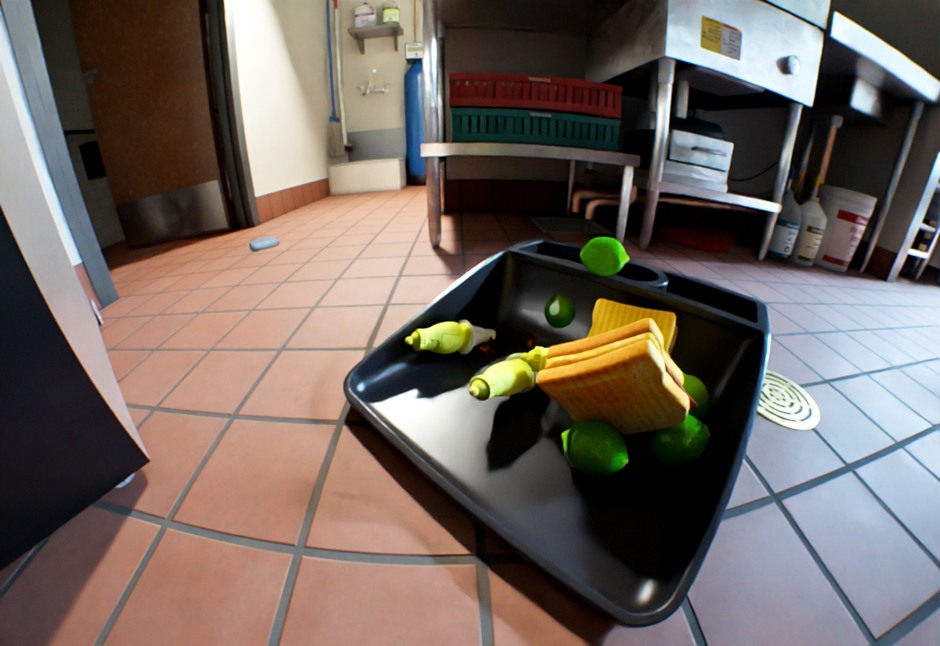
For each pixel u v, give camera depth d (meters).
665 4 0.572
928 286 0.969
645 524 0.231
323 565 0.206
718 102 1.076
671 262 0.877
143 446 0.258
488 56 1.146
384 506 0.258
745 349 0.318
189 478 0.254
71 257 0.521
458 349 0.457
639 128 1.130
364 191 2.454
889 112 0.707
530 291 0.523
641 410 0.259
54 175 0.440
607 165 1.406
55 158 0.433
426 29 0.631
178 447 0.286
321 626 0.165
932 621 0.094
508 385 0.335
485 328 0.521
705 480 0.245
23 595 0.111
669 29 0.599
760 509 0.224
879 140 0.850
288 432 0.326
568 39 1.104
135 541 0.184
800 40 0.559
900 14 0.574
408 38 2.285
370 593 0.191
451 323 0.430
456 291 0.469
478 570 0.211
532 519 0.246
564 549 0.220
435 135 0.779
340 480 0.279
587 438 0.263
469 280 0.483
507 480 0.282
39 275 0.154
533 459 0.302
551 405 0.369
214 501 0.238
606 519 0.240
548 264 0.483
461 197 1.473
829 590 0.144
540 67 1.173
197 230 1.364
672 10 0.570
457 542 0.231
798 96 0.652
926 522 0.155
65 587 0.130
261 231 1.326
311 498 0.258
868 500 0.197
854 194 0.824
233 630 0.149
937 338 0.477
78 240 0.535
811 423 0.302
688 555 0.176
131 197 1.216
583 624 0.170
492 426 0.342
